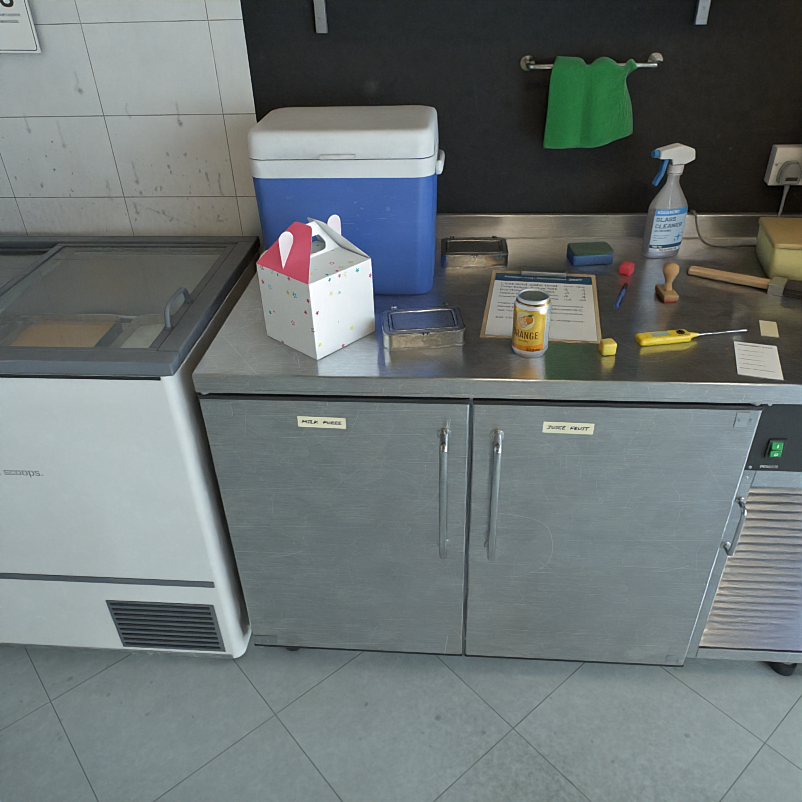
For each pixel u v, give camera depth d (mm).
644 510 1353
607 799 1493
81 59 1647
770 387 1181
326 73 1621
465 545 1520
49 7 1590
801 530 1395
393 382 1236
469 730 1632
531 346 1250
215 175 1775
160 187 1804
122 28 1602
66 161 1785
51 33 1620
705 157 1657
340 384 1247
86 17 1596
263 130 1357
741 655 1602
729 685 1709
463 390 1234
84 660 1822
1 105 1721
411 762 1573
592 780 1528
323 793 1521
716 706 1664
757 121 1604
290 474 1374
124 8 1579
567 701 1686
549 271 1554
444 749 1595
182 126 1714
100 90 1682
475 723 1646
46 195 1840
